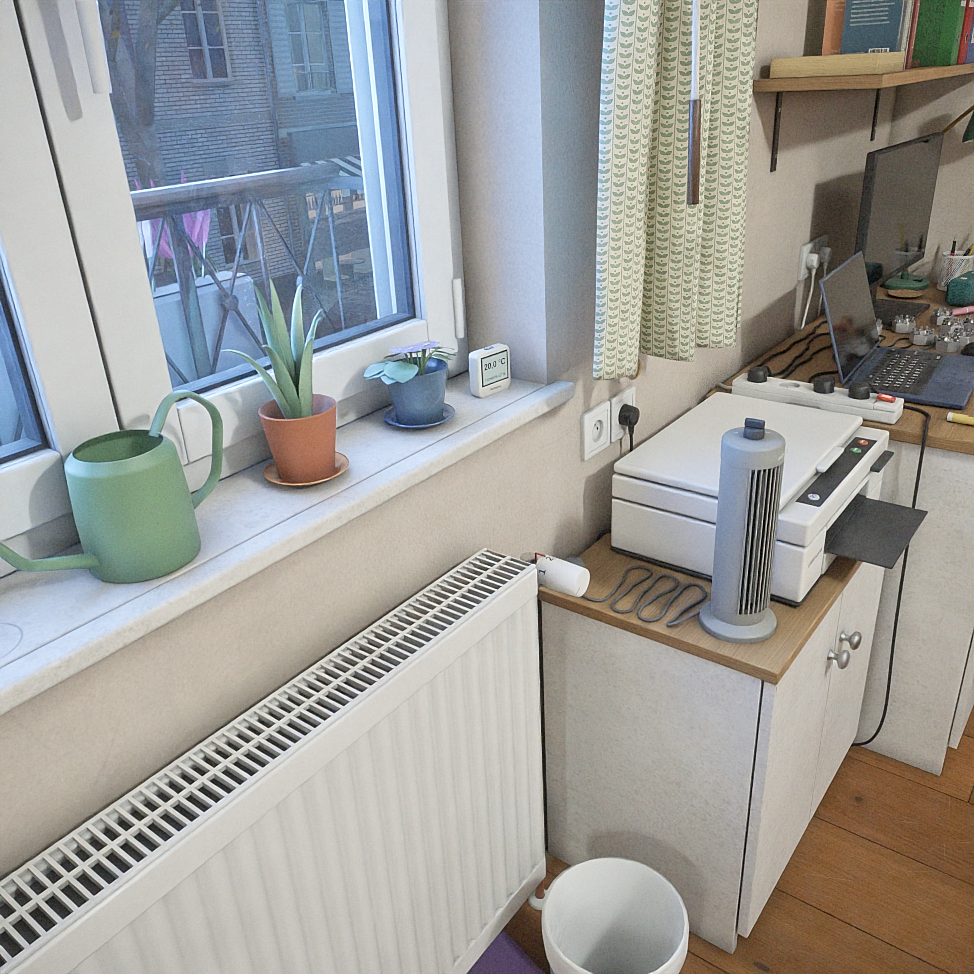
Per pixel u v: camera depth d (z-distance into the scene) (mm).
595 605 1370
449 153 1272
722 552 1237
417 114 1182
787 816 1475
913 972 1430
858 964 1447
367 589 1114
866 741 1861
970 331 2087
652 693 1361
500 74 1194
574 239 1314
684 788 1396
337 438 1184
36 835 815
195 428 1013
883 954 1461
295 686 989
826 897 1564
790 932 1506
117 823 829
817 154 2064
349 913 1033
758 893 1430
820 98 1997
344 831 991
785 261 2055
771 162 1848
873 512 1481
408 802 1079
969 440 1526
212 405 935
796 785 1477
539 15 1129
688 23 1098
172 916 813
